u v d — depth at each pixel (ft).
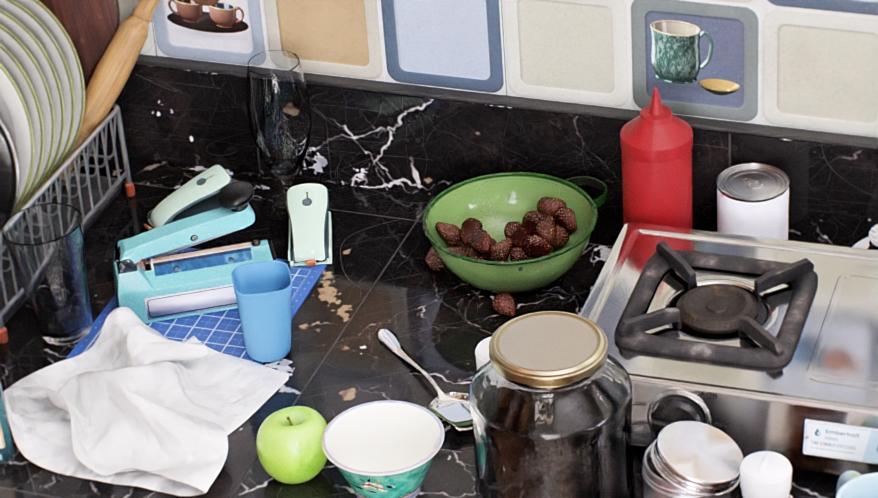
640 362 7.932
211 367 8.606
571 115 9.135
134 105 9.832
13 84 8.832
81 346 8.801
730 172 8.892
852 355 7.886
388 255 9.211
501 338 7.458
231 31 9.532
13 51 8.997
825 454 7.707
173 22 9.606
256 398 8.444
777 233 8.807
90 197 9.386
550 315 7.549
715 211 9.146
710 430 7.538
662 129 8.593
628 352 7.985
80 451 8.172
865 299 8.159
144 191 9.742
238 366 8.584
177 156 9.899
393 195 9.590
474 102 9.254
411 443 8.022
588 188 9.288
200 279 8.859
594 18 8.934
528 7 9.006
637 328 8.026
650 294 8.237
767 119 8.911
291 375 8.571
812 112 8.834
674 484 7.373
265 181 9.748
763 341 7.908
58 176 9.087
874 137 8.806
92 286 9.158
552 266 8.708
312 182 9.717
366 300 8.954
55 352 8.792
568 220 9.009
